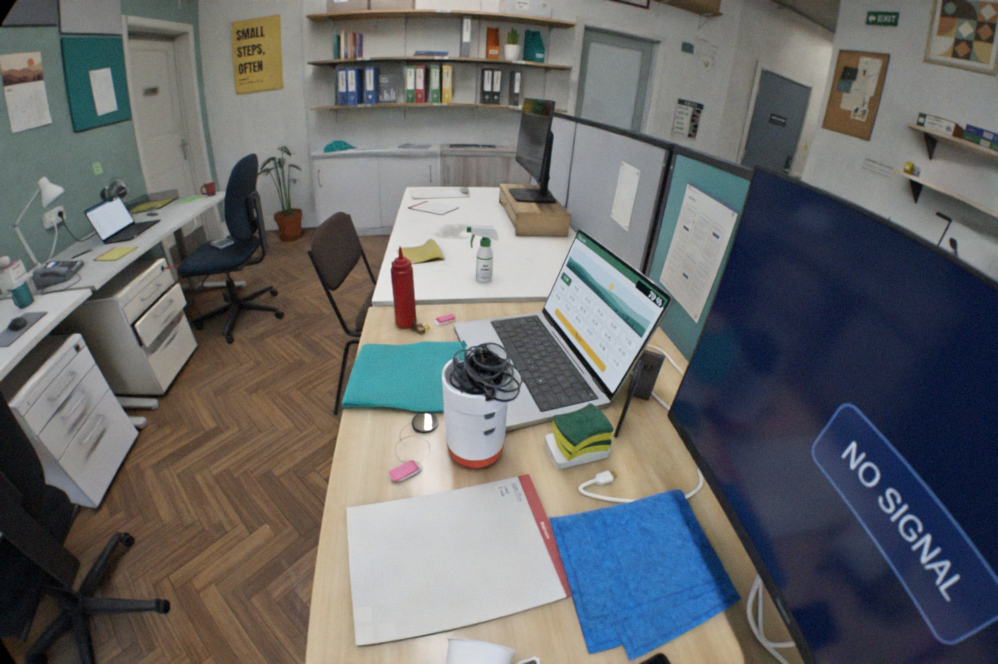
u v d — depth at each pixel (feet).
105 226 4.683
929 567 0.522
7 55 2.298
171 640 2.420
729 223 2.517
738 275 1.268
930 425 0.587
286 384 5.812
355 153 9.921
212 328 6.879
